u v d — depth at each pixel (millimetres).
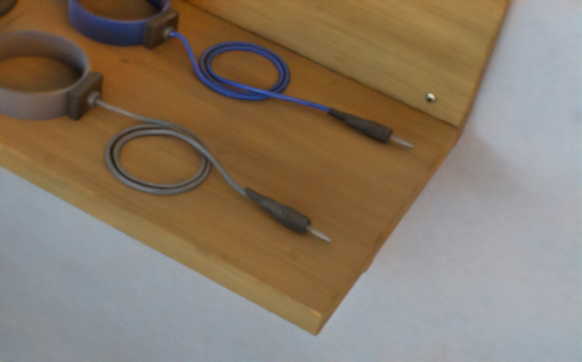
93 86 621
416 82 685
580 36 632
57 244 988
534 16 640
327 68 712
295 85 690
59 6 707
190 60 689
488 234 743
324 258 575
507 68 667
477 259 760
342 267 573
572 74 648
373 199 619
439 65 670
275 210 586
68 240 977
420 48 670
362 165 641
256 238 577
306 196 610
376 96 698
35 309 1063
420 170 648
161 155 613
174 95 658
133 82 660
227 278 563
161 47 694
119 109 621
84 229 957
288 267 565
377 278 816
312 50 711
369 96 696
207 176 605
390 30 674
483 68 660
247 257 565
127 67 670
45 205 966
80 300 1018
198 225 576
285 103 673
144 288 961
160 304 962
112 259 961
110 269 970
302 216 583
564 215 705
